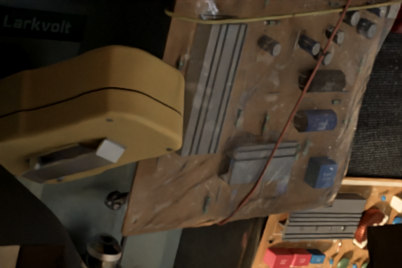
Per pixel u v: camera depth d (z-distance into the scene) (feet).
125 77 1.915
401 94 3.115
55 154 2.048
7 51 2.198
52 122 1.965
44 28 2.241
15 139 2.005
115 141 1.993
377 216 3.157
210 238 2.827
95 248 2.415
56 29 2.263
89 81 1.931
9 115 2.023
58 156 2.057
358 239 3.149
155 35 2.460
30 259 0.773
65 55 2.302
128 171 2.546
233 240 2.894
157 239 2.693
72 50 2.310
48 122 1.971
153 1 2.421
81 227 2.504
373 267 0.770
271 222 2.879
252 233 2.939
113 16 2.358
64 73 1.981
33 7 2.207
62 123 1.950
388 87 3.060
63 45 2.289
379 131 3.103
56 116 1.964
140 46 2.440
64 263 0.781
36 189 2.372
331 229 3.012
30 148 2.041
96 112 1.903
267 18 2.178
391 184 3.214
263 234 2.878
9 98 2.036
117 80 1.910
